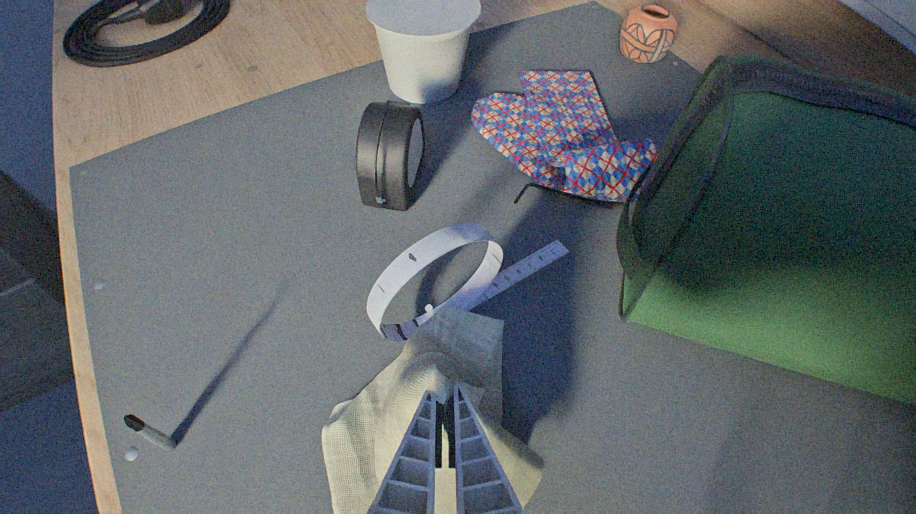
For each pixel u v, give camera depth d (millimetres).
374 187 326
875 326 212
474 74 453
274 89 444
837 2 424
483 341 284
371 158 312
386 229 343
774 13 490
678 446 257
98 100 439
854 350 230
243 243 334
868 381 244
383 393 268
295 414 266
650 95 439
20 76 858
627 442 259
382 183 322
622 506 239
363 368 282
